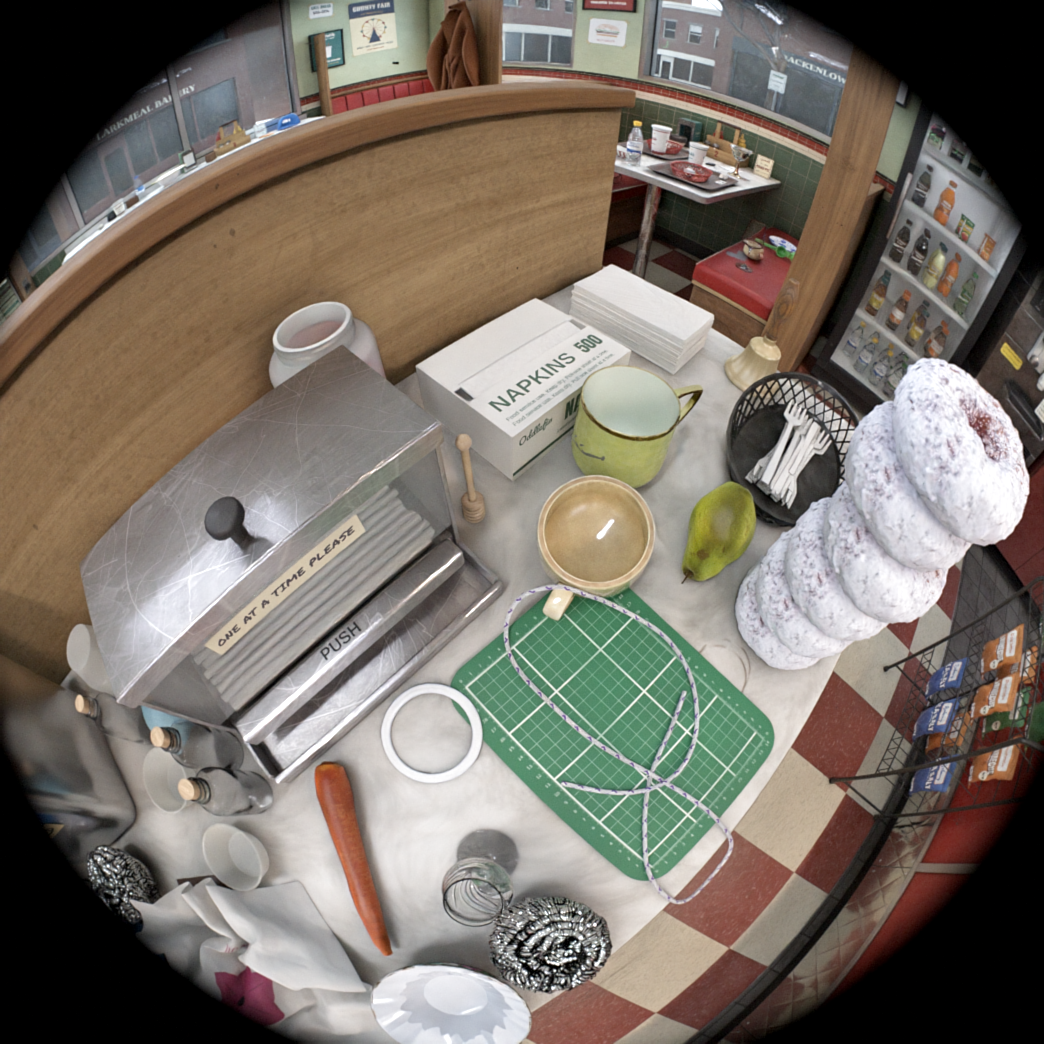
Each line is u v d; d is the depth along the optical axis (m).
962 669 0.804
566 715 0.329
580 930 0.200
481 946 0.229
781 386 0.495
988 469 0.126
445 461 0.456
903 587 0.198
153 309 0.237
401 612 0.324
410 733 0.322
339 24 1.564
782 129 1.442
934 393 0.148
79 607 0.297
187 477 0.230
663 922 0.823
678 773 0.299
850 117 0.654
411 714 0.330
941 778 0.661
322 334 0.372
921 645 1.212
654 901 0.250
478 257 0.474
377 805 0.290
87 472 0.255
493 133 0.352
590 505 0.398
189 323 0.273
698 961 0.729
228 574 0.200
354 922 0.231
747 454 0.470
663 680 0.345
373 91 2.276
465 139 0.338
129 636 0.176
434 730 0.324
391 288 0.418
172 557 0.202
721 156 1.705
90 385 0.221
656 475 0.453
